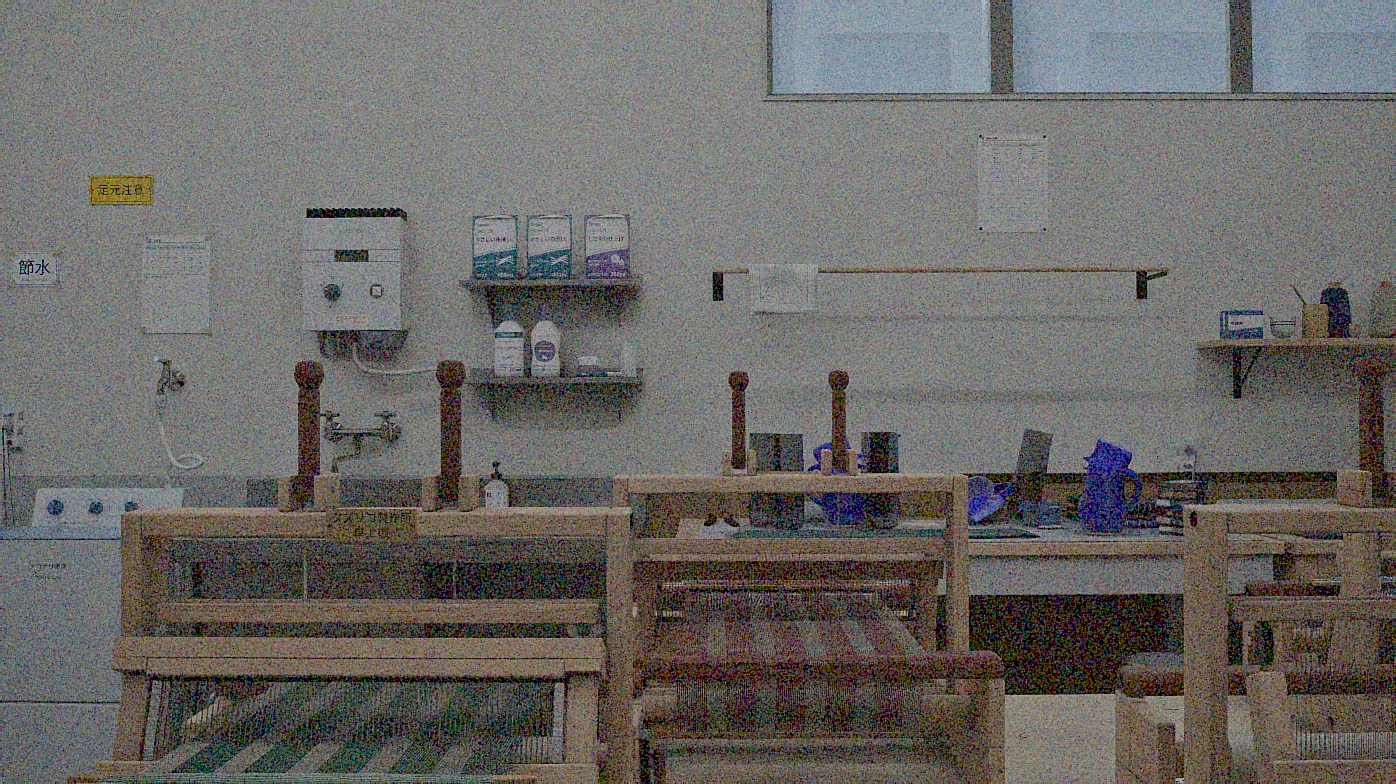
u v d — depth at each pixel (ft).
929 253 12.900
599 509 3.599
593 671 3.321
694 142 12.946
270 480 12.870
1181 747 3.997
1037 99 12.882
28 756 11.262
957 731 4.994
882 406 12.891
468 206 12.973
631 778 3.585
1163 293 12.861
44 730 11.262
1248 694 3.386
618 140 12.957
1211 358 12.848
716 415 12.915
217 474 12.983
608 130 12.960
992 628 12.853
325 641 3.352
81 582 11.270
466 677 3.326
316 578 11.125
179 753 3.210
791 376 12.908
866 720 4.624
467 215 12.972
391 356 12.969
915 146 12.913
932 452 12.879
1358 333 12.256
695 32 12.957
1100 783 4.838
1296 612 3.513
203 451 12.988
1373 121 12.847
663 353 12.929
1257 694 3.329
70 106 13.044
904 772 5.008
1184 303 12.857
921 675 4.437
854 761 5.166
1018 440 12.868
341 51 13.008
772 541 5.122
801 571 5.304
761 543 5.121
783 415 12.905
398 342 12.724
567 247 12.625
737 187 12.935
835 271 12.234
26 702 11.283
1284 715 3.286
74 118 13.042
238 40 13.025
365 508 3.654
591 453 12.930
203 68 13.027
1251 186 12.859
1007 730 5.629
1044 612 12.847
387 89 12.997
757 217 12.929
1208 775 3.474
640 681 4.183
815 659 4.451
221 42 13.027
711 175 12.940
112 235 13.024
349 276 12.548
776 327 12.915
